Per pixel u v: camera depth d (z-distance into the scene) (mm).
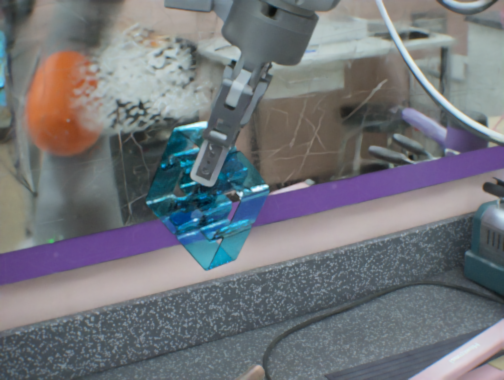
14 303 1282
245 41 848
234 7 857
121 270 1353
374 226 1564
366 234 1560
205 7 858
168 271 1392
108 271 1343
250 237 1448
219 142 853
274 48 848
